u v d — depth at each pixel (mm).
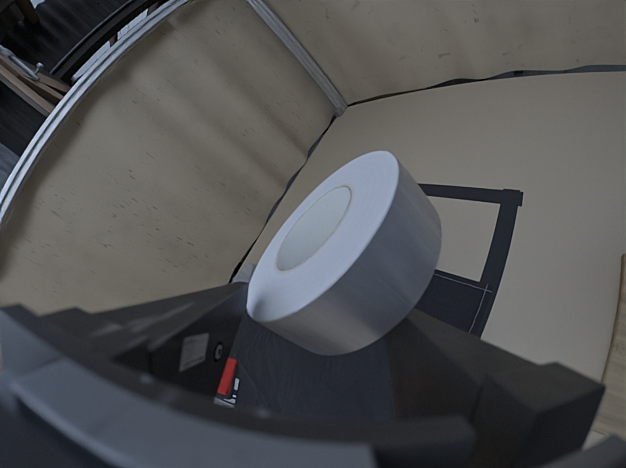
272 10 583
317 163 729
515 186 296
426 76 552
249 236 703
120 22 809
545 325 187
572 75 280
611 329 130
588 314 156
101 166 424
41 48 583
